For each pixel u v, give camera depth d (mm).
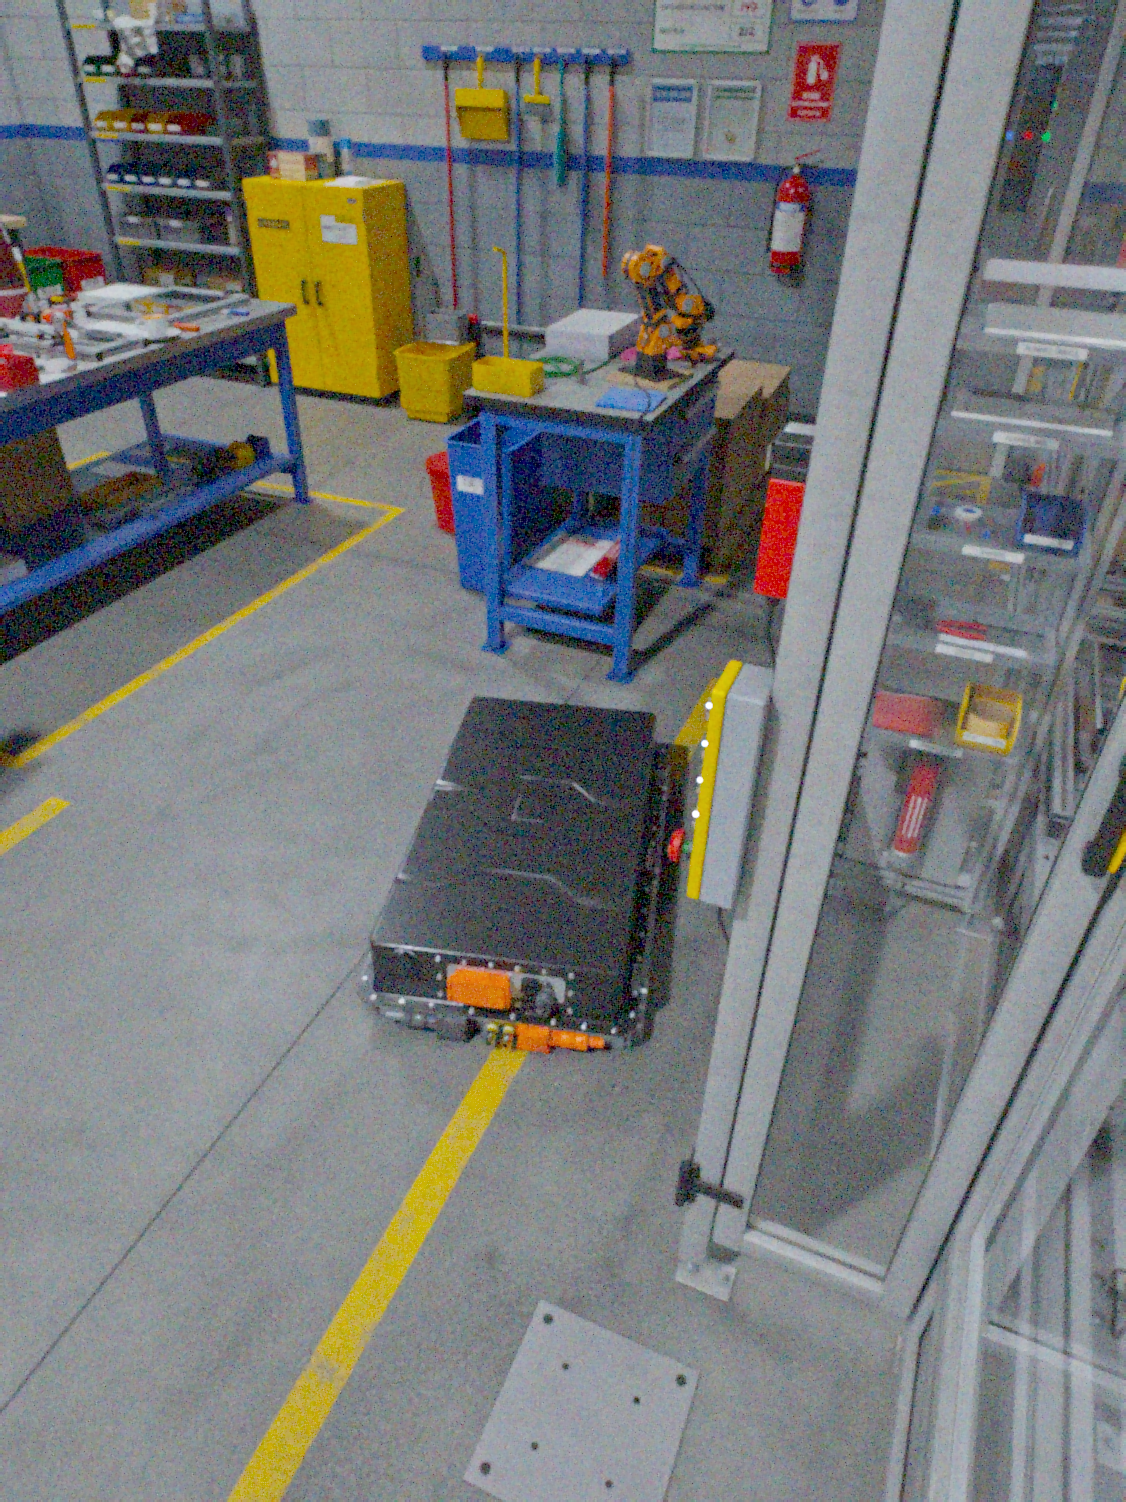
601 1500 1427
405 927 2051
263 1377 1556
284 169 5340
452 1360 1580
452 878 2172
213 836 2617
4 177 6141
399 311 5676
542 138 5020
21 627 3532
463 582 3825
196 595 3759
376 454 5095
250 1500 1423
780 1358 1590
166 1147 1877
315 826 2657
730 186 4797
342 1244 1730
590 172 5015
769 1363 1584
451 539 4227
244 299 4063
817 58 4391
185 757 2904
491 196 5273
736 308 5082
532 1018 2047
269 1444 1481
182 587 3812
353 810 2715
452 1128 1919
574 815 2361
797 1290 1678
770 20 4385
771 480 899
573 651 3454
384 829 2651
